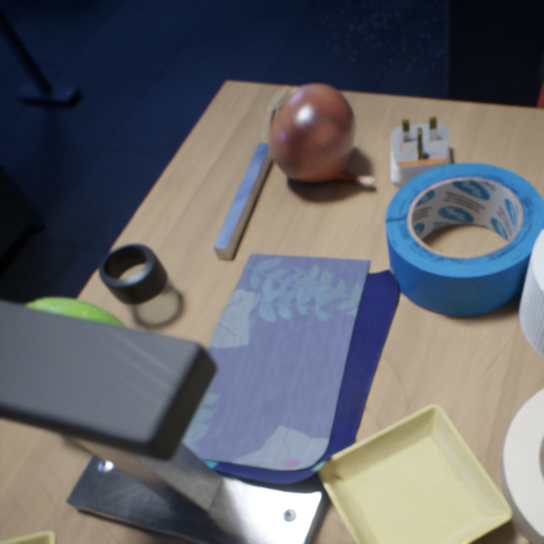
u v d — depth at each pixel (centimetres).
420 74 200.0
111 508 30.6
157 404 16.4
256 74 209.8
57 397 16.8
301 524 29.1
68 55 229.0
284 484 30.2
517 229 33.6
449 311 35.5
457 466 30.0
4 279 171.1
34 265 172.7
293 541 28.7
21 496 32.8
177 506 30.2
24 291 167.8
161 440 16.4
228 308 37.4
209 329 37.4
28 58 201.1
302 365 34.9
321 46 214.5
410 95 194.8
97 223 179.0
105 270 35.2
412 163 40.3
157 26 233.1
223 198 43.4
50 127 206.3
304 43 216.5
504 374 33.6
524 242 33.1
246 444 32.1
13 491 33.0
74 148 198.9
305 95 37.2
